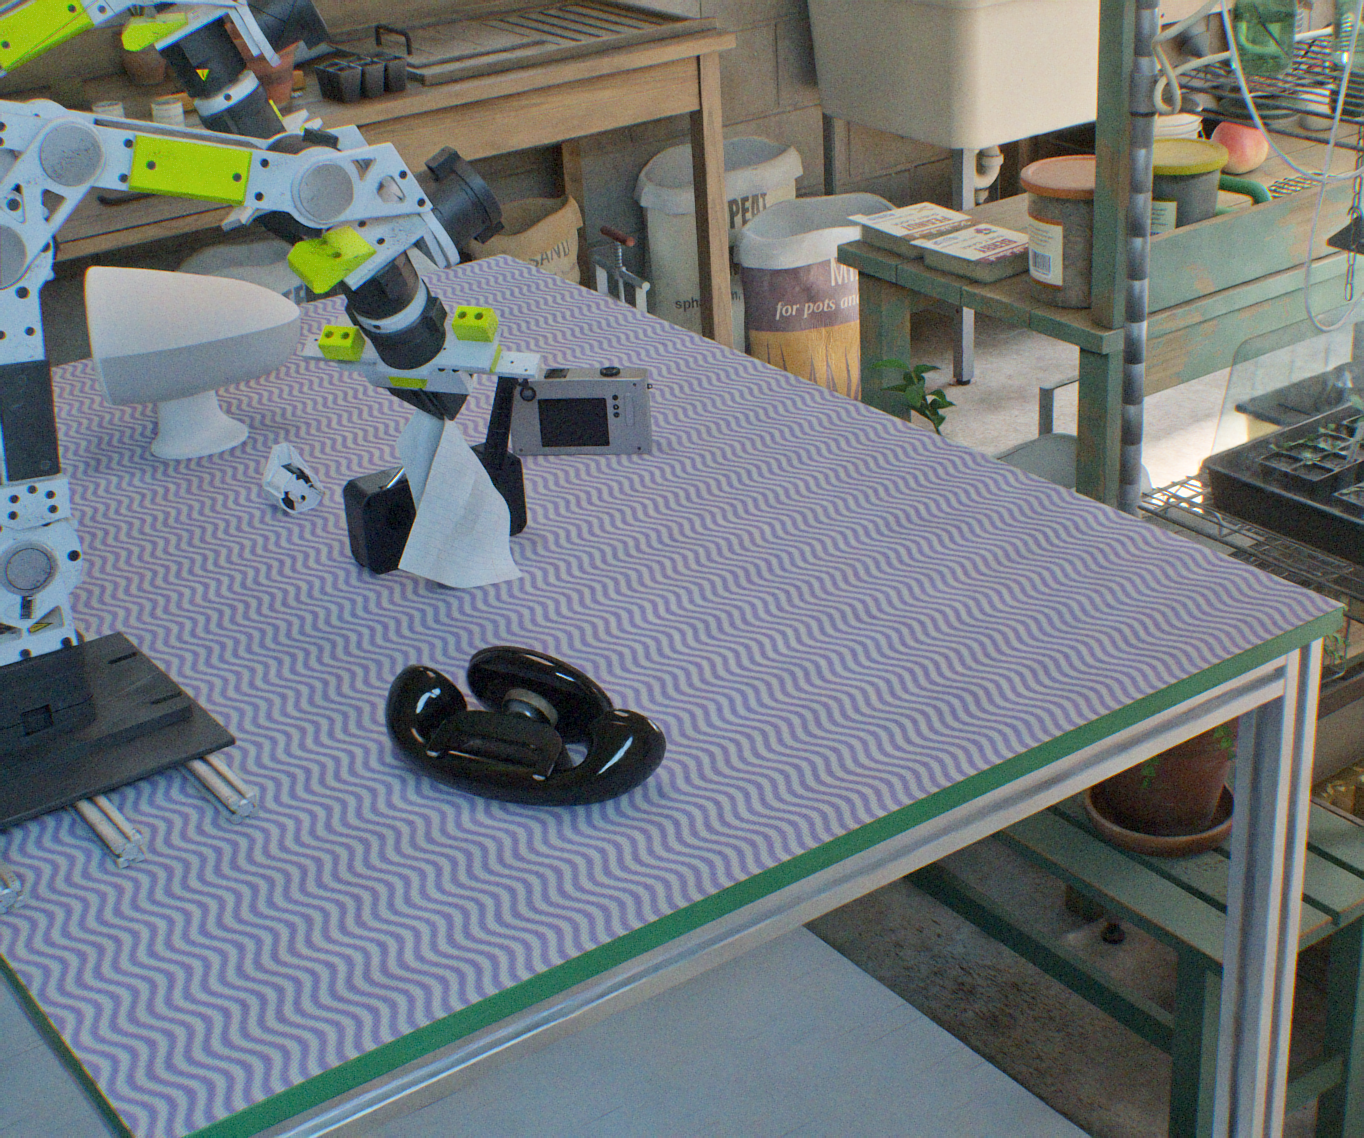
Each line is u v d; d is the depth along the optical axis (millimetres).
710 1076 2245
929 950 2815
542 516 1963
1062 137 5224
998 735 1563
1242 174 3055
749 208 4547
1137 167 2358
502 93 3693
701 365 2304
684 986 2388
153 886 1441
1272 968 1855
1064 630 1706
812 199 4479
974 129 4418
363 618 1792
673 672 1677
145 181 1456
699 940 1434
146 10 4020
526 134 3787
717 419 2159
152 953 1371
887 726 1583
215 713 1656
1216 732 2121
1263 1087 1912
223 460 2130
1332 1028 2373
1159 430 4385
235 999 1322
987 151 4851
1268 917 1825
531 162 4508
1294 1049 2594
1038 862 2307
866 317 2864
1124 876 2250
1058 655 1669
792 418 2150
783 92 4839
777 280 4329
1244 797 1803
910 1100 2194
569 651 1718
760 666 1678
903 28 4443
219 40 1790
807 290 4346
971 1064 2241
